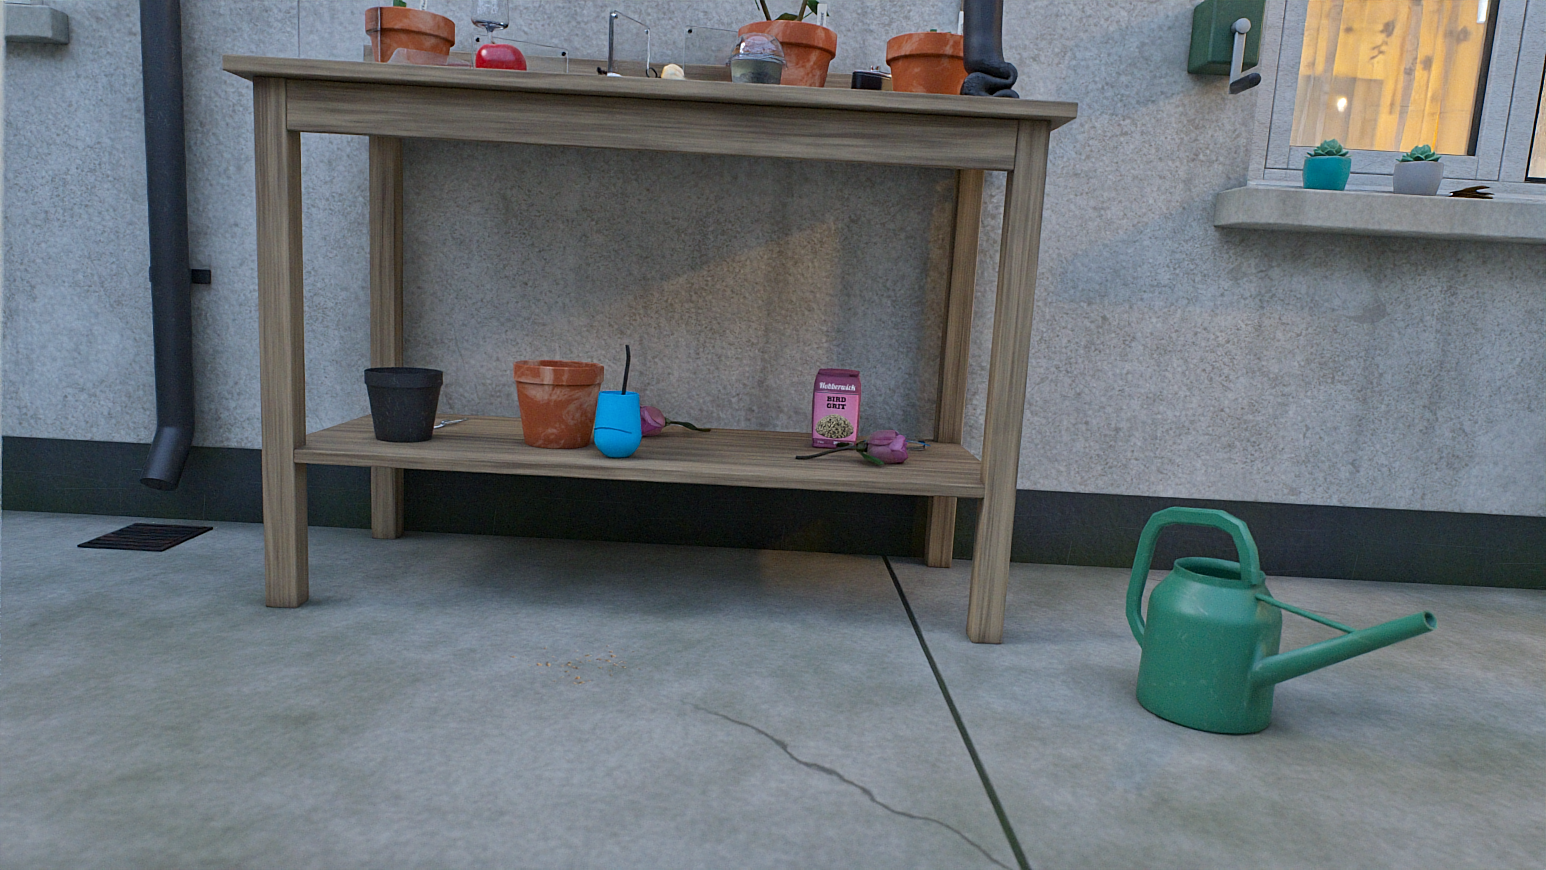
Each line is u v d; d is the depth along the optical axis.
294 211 1.556
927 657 1.586
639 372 2.104
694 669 1.469
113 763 1.108
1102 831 1.078
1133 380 2.109
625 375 1.653
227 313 2.084
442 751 1.177
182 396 2.041
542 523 2.151
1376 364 2.104
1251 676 1.330
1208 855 1.042
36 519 2.085
